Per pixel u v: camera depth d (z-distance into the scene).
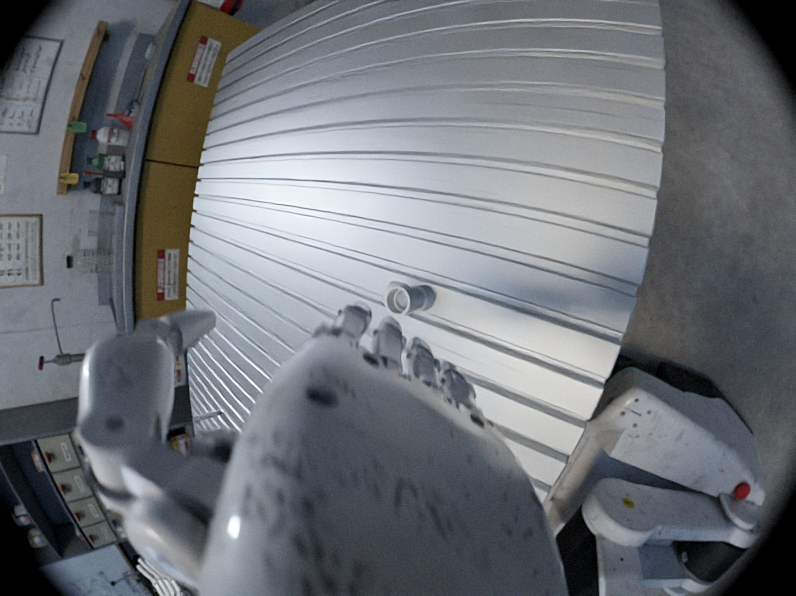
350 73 0.349
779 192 0.427
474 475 0.055
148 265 0.916
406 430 0.059
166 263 0.974
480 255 0.266
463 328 0.292
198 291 0.652
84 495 0.868
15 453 0.689
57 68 0.603
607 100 0.187
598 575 0.278
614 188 0.196
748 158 0.481
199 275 0.643
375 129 0.324
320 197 0.380
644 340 0.740
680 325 0.670
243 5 1.161
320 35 0.374
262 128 0.463
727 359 0.571
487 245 0.273
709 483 0.357
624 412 0.490
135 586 1.117
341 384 0.062
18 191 0.652
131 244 0.829
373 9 0.314
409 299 0.258
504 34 0.227
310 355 0.072
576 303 0.220
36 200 0.736
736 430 0.406
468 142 0.263
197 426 0.776
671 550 0.378
